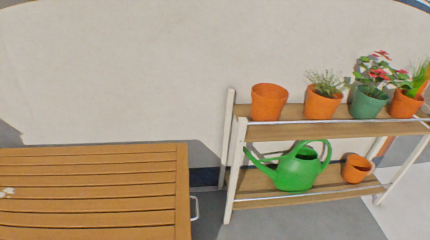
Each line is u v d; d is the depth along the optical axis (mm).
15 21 604
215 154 1086
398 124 850
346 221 1087
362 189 1085
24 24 617
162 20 682
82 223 591
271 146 1096
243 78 844
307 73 860
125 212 632
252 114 798
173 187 713
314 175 993
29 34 640
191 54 763
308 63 833
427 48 831
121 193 683
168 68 785
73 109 838
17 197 633
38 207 614
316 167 977
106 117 881
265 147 1096
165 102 870
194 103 888
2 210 590
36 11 602
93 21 653
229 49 767
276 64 822
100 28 670
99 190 686
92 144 959
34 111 818
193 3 661
